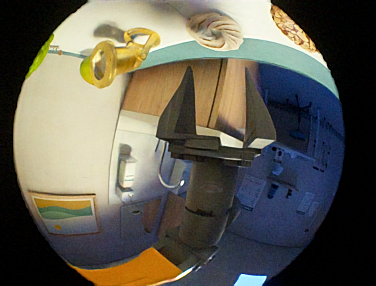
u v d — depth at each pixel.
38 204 0.201
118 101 0.580
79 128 0.449
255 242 1.410
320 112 0.792
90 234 0.515
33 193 0.183
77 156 0.465
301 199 1.090
